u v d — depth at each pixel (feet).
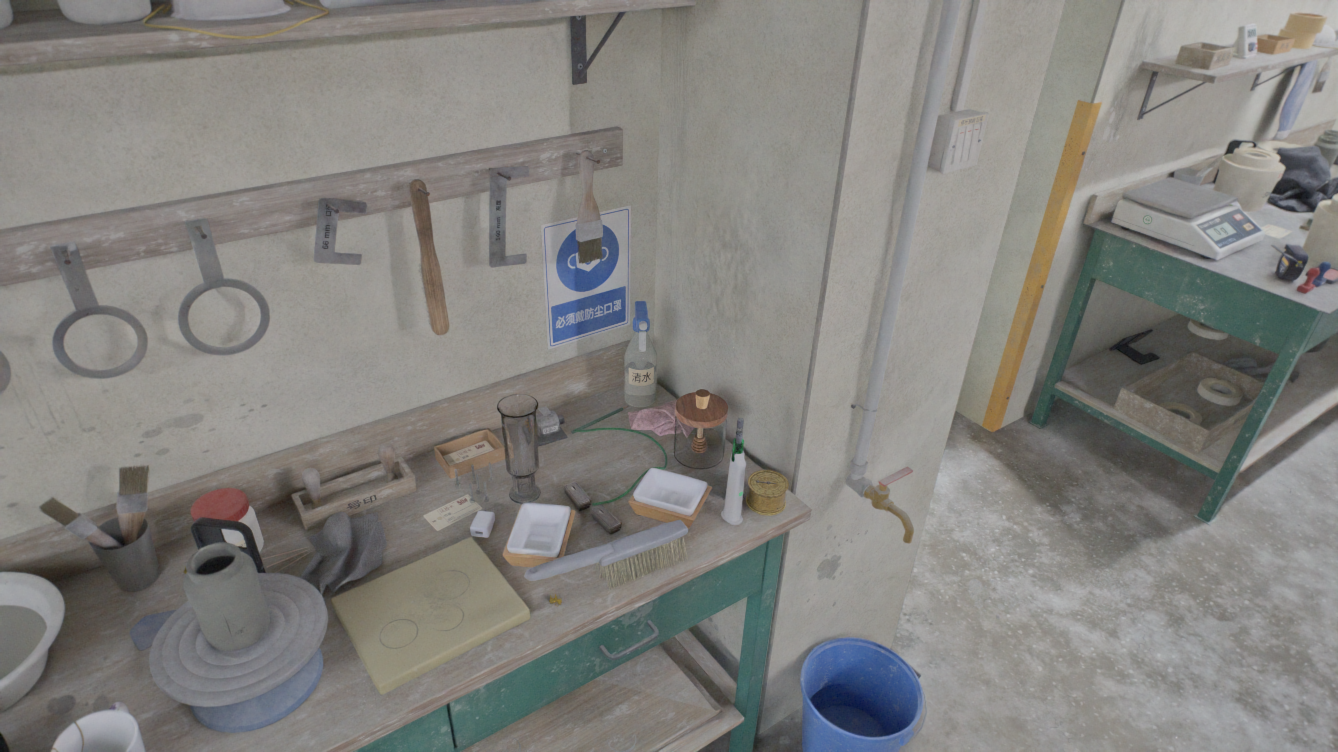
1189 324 11.156
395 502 4.955
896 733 5.807
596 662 4.651
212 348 4.150
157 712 3.745
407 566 4.431
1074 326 9.552
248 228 4.093
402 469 5.075
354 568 4.481
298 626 3.757
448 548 4.551
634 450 5.441
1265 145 9.934
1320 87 10.730
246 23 3.206
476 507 4.933
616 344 5.919
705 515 4.939
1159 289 8.636
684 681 6.089
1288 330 7.775
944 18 3.914
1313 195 9.577
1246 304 8.003
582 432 5.588
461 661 4.023
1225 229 8.385
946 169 4.406
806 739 6.337
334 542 4.548
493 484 5.117
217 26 3.144
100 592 4.314
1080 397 9.754
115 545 4.213
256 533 4.526
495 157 4.668
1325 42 9.158
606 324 5.801
